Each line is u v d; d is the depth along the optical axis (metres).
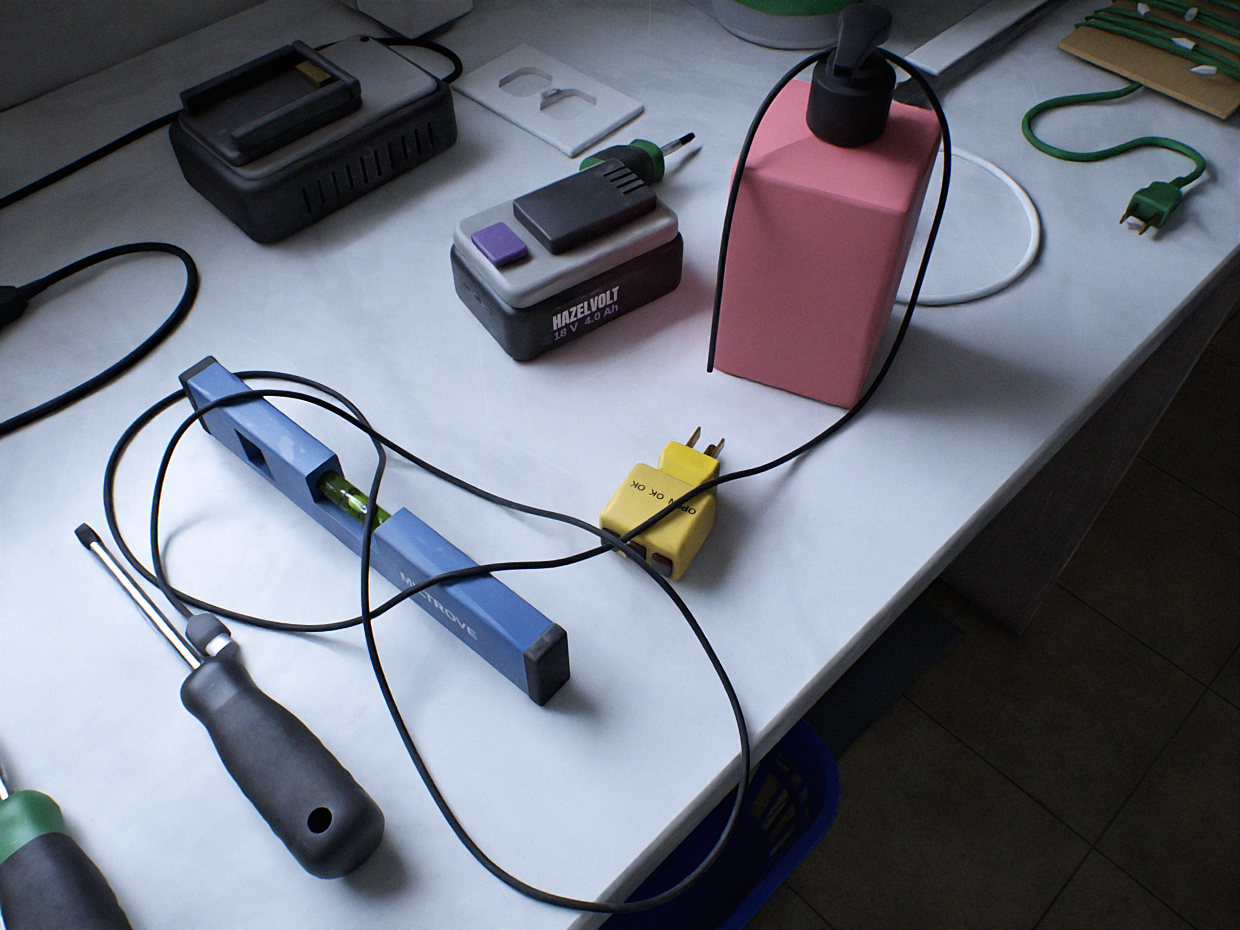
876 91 0.420
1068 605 1.497
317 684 0.431
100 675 0.434
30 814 0.374
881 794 1.327
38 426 0.517
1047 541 1.317
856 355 0.491
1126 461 1.154
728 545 0.473
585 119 0.668
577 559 0.434
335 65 0.601
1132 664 1.440
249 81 0.603
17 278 0.584
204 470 0.500
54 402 0.520
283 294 0.576
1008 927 1.229
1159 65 0.694
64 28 0.684
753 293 0.488
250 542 0.474
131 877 0.383
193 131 0.583
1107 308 0.569
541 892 0.376
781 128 0.453
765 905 1.244
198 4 0.739
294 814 0.368
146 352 0.546
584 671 0.435
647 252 0.544
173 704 0.426
